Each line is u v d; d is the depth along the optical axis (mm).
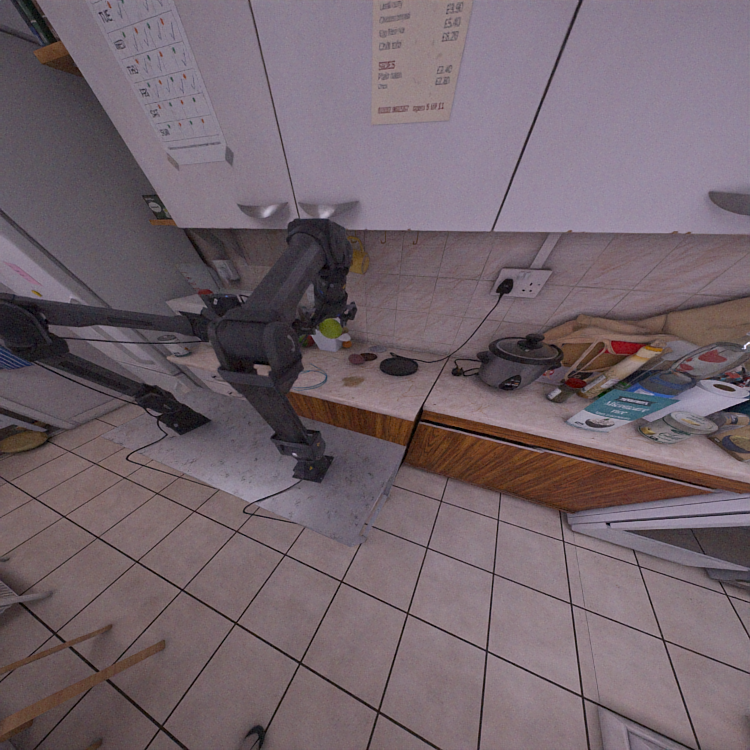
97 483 1366
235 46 360
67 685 771
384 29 306
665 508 784
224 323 233
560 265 634
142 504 1265
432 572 1021
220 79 396
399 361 962
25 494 1310
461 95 328
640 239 543
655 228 370
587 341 666
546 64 289
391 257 767
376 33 310
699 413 612
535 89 306
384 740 690
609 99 294
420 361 991
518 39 282
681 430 574
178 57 391
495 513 1228
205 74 397
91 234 727
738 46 246
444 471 1247
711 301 592
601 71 281
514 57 292
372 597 953
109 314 393
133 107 471
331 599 947
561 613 914
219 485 510
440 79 323
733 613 915
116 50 409
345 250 378
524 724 712
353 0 297
